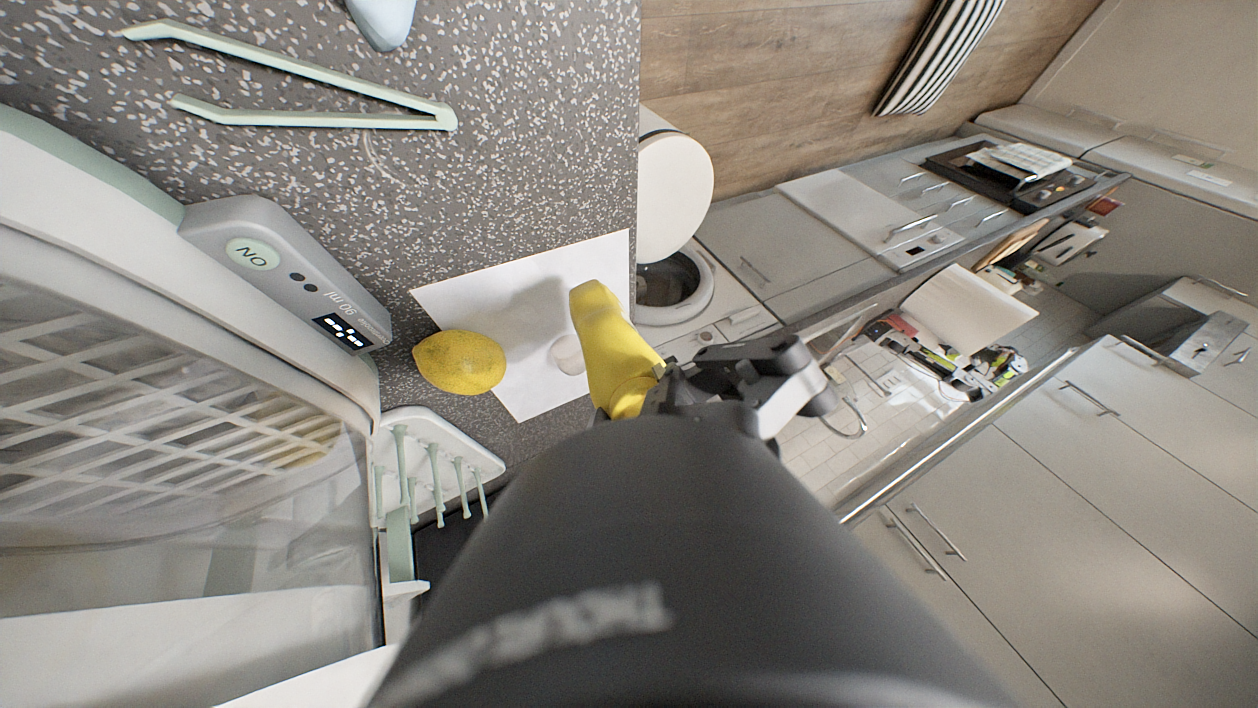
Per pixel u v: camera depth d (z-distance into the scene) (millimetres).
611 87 239
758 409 83
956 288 1158
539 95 222
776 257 1221
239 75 159
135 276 141
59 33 131
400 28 162
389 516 579
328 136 190
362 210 225
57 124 146
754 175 1553
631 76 240
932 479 984
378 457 444
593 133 258
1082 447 1055
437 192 238
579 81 227
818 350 1427
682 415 96
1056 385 1196
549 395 542
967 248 1214
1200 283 1565
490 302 337
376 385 297
